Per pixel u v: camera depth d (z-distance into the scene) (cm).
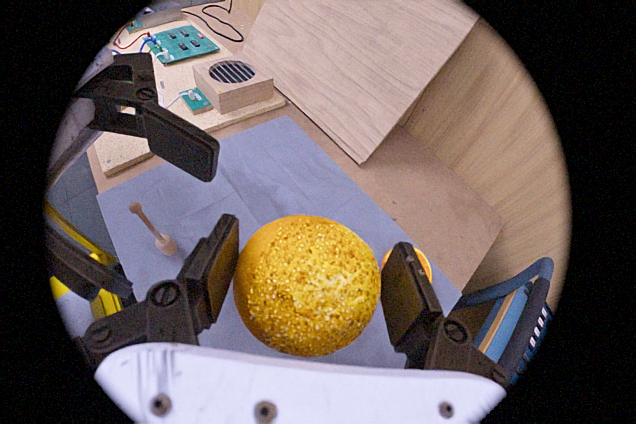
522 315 26.0
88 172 131.1
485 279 54.2
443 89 41.7
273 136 43.6
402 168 45.3
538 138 32.5
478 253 38.2
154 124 10.1
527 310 26.0
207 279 7.5
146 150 36.0
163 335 5.8
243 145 41.2
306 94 47.2
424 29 32.4
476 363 7.0
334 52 41.9
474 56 34.4
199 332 8.0
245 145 41.3
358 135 42.4
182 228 31.8
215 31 61.7
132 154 35.2
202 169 11.7
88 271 6.5
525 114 32.5
